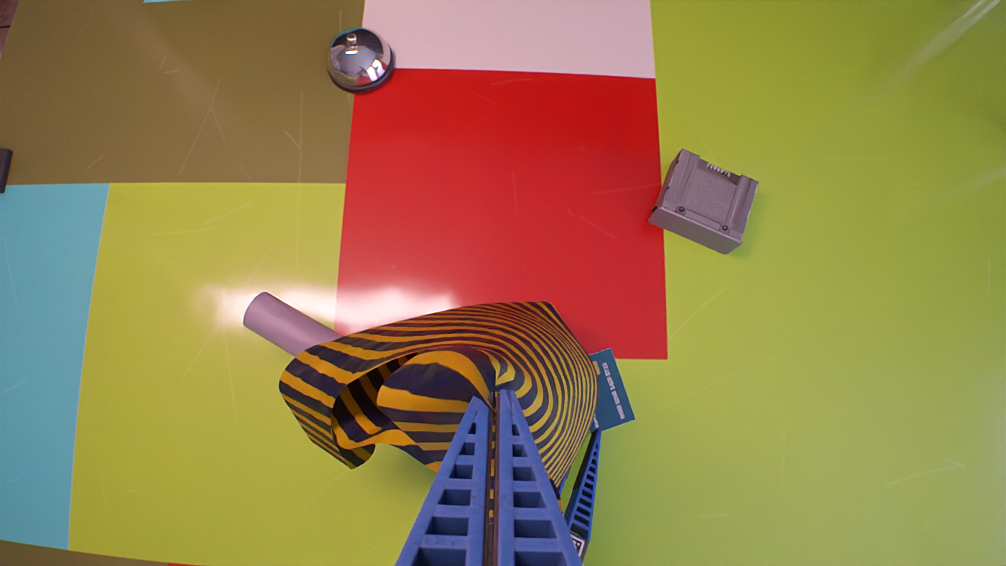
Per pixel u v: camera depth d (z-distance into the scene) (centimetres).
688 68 72.2
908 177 70.4
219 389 63.1
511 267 66.6
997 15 76.5
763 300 66.7
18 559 58.5
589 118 70.4
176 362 63.5
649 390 64.4
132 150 68.2
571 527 54.8
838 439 63.8
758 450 63.4
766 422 64.0
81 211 66.6
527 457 14.1
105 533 59.6
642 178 69.1
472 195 68.1
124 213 66.7
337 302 65.3
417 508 61.4
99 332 63.9
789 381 65.0
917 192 70.1
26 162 67.7
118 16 71.9
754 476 62.9
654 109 70.9
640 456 63.0
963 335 66.6
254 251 66.2
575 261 67.0
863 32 74.5
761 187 69.4
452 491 13.0
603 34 72.8
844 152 70.7
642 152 69.8
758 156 70.2
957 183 70.6
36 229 66.0
